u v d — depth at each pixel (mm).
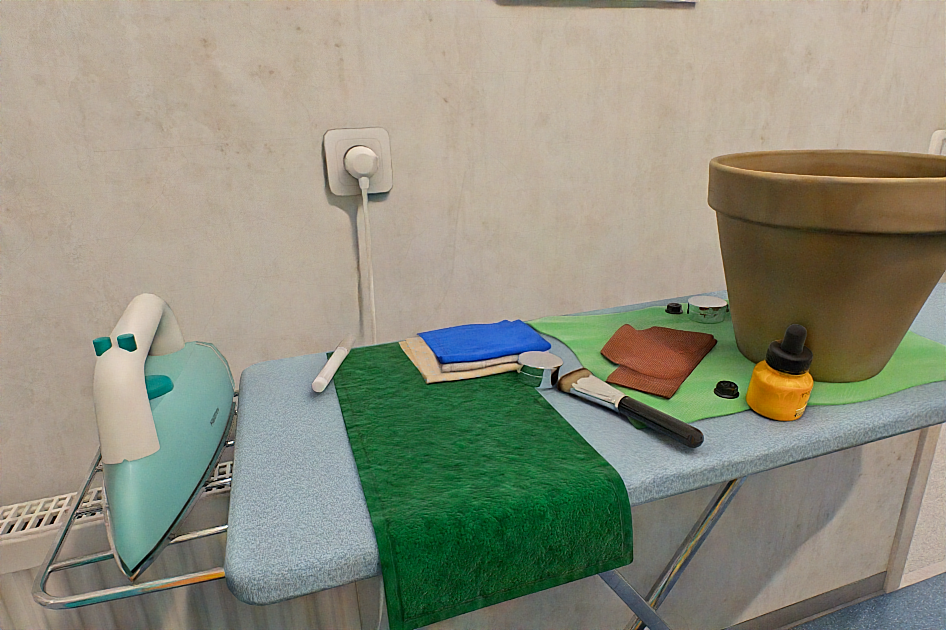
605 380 625
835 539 1332
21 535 660
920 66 990
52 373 706
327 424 564
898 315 557
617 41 806
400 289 815
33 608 692
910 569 1517
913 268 525
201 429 521
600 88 819
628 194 885
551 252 873
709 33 846
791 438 516
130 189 673
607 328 773
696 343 680
